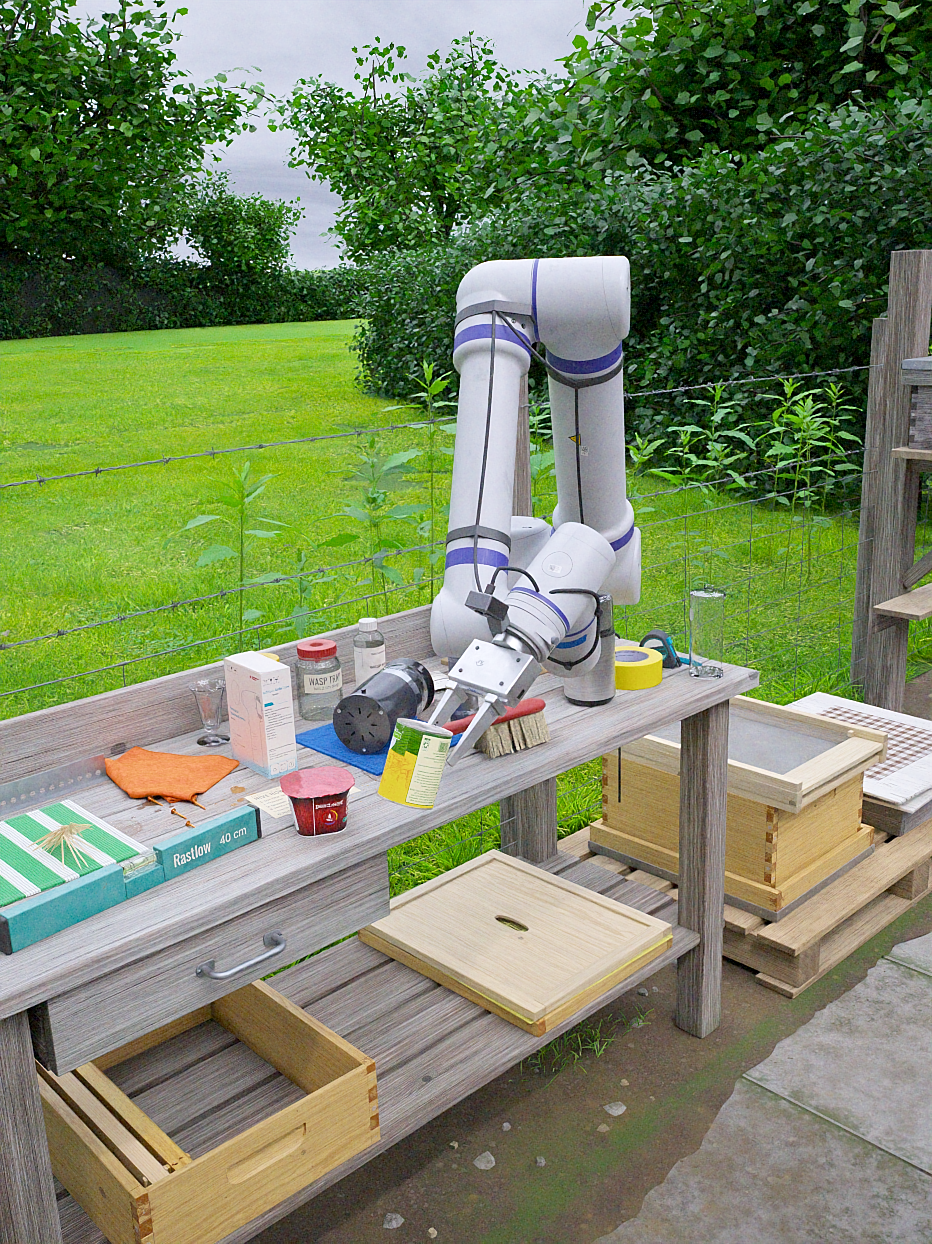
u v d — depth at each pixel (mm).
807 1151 2190
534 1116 2308
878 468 3887
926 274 3685
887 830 3136
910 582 3922
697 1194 2096
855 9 12632
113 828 1756
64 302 41123
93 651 5397
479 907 2506
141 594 6164
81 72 37817
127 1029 1489
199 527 7991
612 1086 2386
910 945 2847
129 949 1459
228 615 5822
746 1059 2451
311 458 11104
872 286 7294
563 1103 2341
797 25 13725
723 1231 2013
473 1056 2095
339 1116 1826
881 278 6969
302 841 1703
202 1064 2099
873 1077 2387
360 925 1739
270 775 1923
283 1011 2012
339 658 2354
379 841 1722
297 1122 1769
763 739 2937
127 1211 1627
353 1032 2189
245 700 1934
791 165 8211
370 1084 1860
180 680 2110
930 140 6452
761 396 7876
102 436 13314
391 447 11769
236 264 44055
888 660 4007
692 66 13912
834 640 5191
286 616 5799
